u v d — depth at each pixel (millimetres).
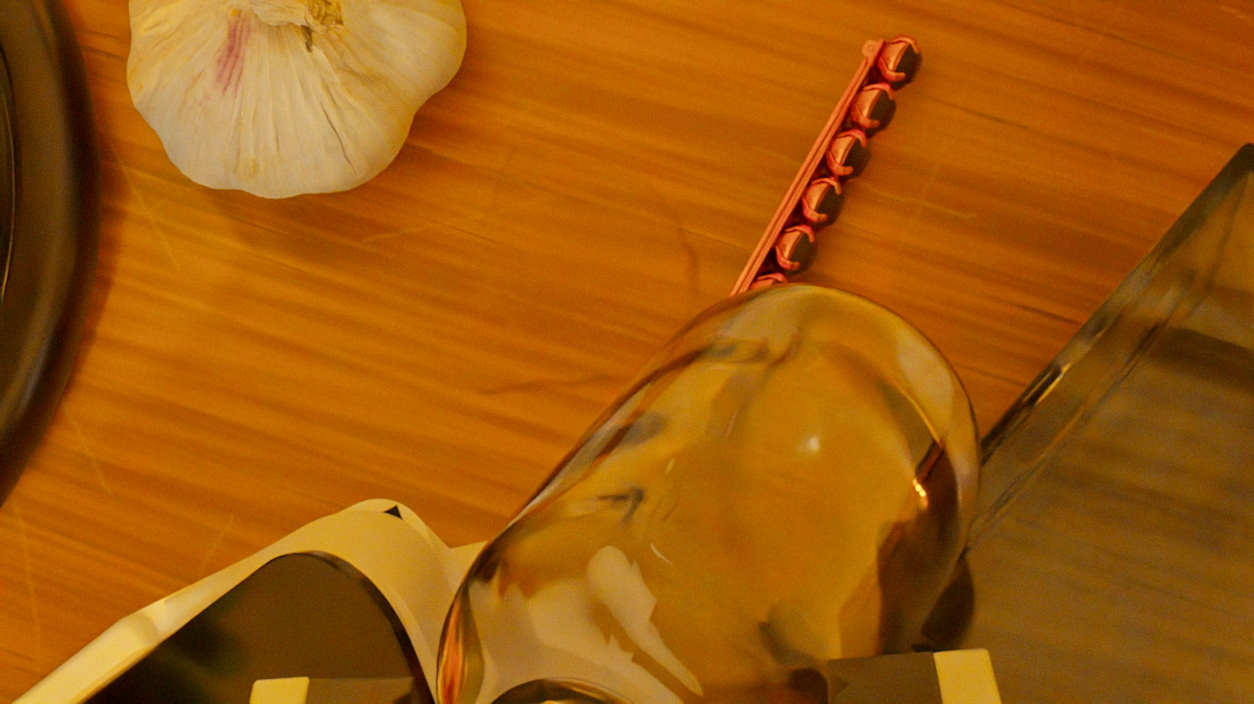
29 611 497
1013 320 479
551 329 493
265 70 472
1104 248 479
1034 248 481
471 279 498
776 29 499
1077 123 485
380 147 480
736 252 490
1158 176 480
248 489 495
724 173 494
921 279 483
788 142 494
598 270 494
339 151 476
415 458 491
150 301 507
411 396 494
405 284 500
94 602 495
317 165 478
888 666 286
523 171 501
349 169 479
